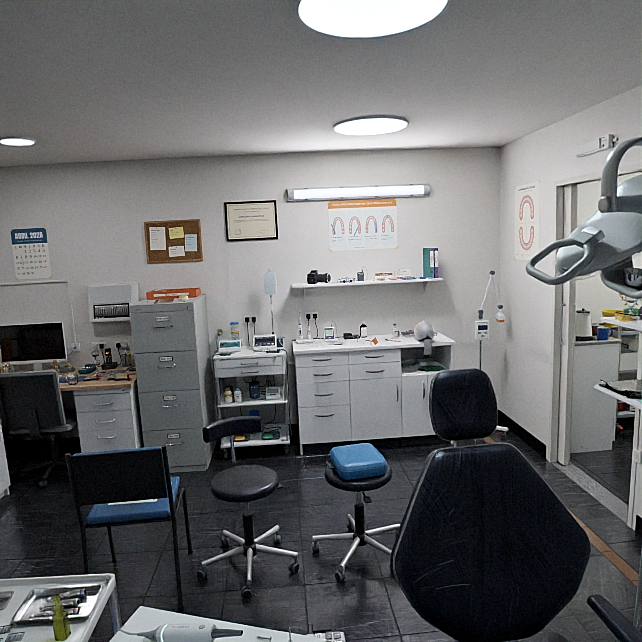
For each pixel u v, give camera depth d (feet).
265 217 14.191
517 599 4.659
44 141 10.891
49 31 5.521
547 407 12.522
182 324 12.419
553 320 11.992
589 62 7.360
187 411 12.735
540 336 12.700
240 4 5.190
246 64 6.968
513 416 14.497
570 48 6.777
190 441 12.850
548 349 12.336
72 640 3.952
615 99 9.260
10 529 10.429
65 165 13.647
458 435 5.214
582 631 7.020
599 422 12.860
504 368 14.952
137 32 5.719
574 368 12.601
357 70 7.433
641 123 8.625
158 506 8.049
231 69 7.136
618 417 14.008
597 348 12.569
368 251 14.547
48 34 5.596
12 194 13.654
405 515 4.922
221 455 13.919
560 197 11.552
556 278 2.496
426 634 7.174
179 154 13.366
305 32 5.986
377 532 9.246
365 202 14.339
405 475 12.227
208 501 11.385
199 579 8.651
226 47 6.324
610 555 8.689
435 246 14.658
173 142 11.827
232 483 8.489
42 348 13.672
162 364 12.524
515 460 5.015
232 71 7.222
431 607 4.547
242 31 5.868
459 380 5.287
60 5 4.949
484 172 14.452
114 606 4.696
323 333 14.794
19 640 3.952
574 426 12.825
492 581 4.694
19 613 4.222
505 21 5.859
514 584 4.694
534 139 12.388
